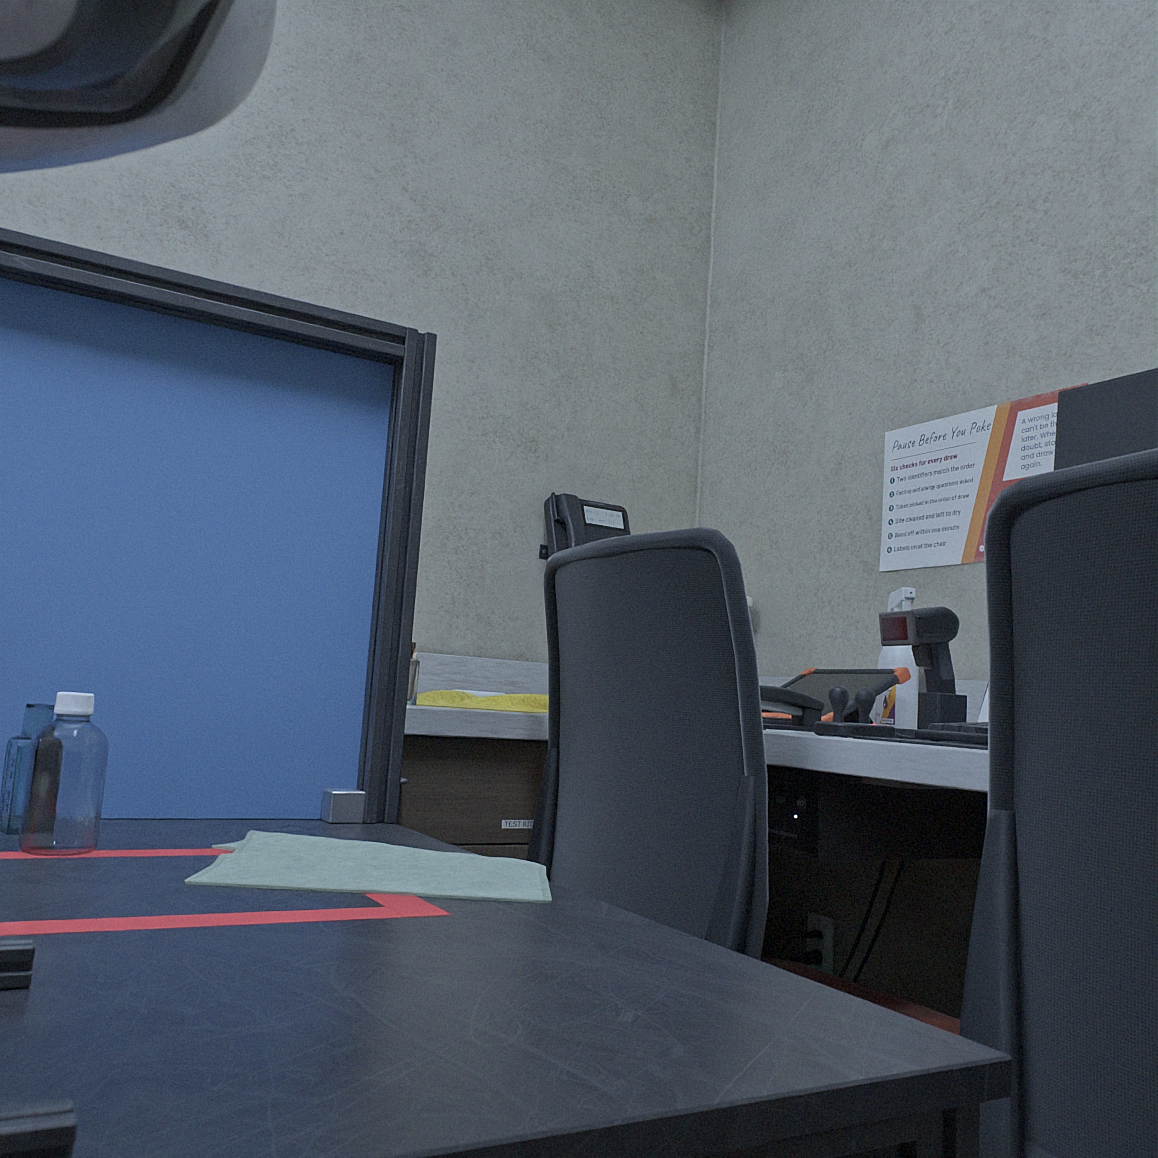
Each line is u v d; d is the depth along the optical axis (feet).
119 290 3.686
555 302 7.833
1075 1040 2.653
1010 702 2.934
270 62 6.853
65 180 6.184
